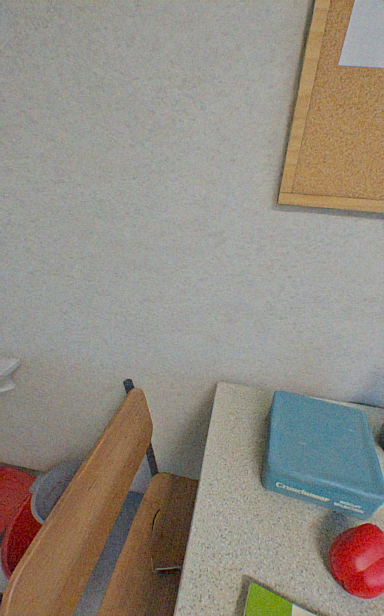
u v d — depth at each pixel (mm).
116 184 549
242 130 469
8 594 332
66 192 575
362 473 470
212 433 608
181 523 709
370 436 532
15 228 638
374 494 438
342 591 395
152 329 720
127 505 1139
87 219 597
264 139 470
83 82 473
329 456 494
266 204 521
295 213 521
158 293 662
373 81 401
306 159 463
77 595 451
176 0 403
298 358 688
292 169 468
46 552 384
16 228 638
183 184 528
